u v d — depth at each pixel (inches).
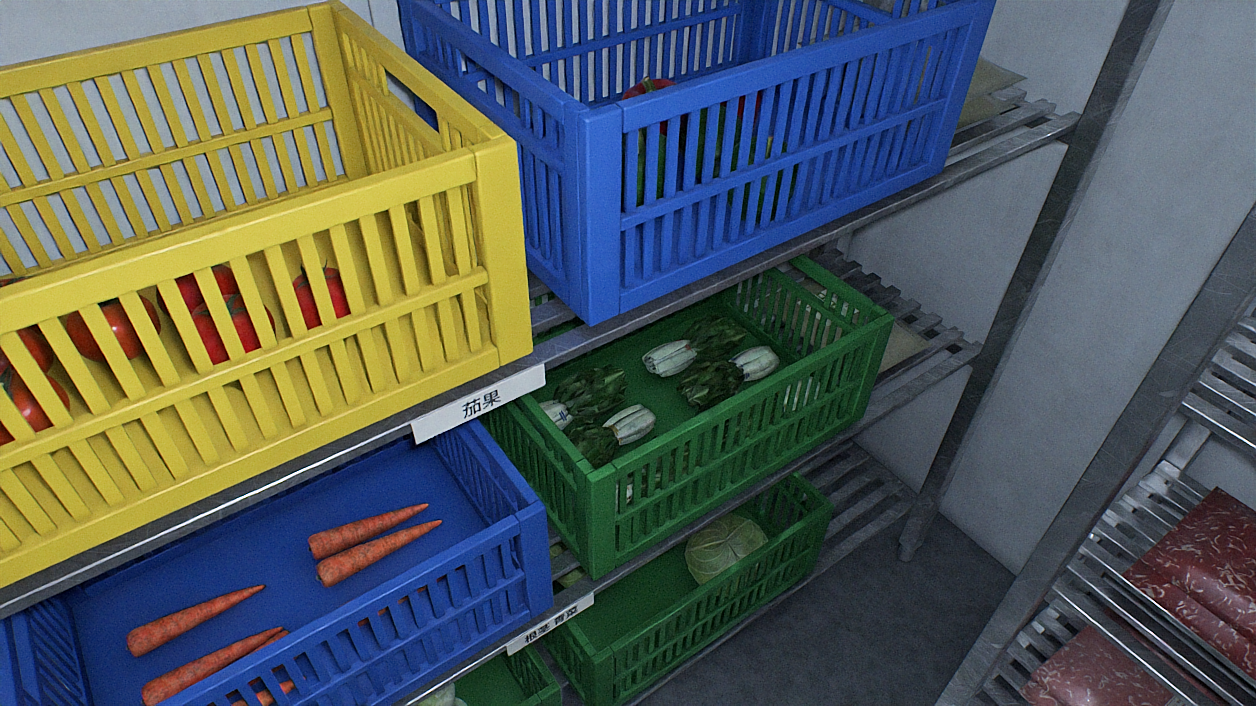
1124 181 49.87
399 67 27.03
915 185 38.35
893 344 54.29
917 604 68.27
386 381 27.24
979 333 63.65
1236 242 29.02
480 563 41.93
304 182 38.17
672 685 62.70
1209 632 41.76
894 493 68.85
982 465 68.76
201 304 26.93
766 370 51.83
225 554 42.02
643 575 61.29
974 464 69.48
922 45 32.27
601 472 36.13
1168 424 53.60
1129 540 47.06
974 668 50.48
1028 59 51.88
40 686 30.89
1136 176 49.16
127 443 21.36
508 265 25.44
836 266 63.95
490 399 28.12
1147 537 47.29
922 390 53.01
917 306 59.23
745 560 52.94
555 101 25.09
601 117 24.26
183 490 22.96
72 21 29.28
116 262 18.34
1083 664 52.62
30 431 19.59
